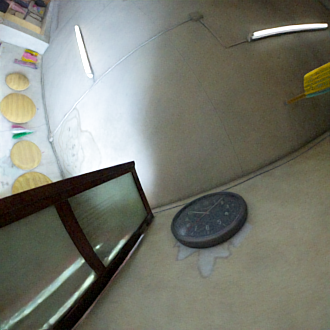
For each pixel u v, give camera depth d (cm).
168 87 76.4
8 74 66.1
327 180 22.5
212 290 19.1
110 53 83.7
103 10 75.9
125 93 86.1
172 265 32.8
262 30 46.0
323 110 43.5
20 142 84.7
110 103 91.3
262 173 61.3
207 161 77.7
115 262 38.7
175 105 77.4
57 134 120.6
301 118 52.7
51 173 116.4
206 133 74.9
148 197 95.1
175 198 88.6
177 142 81.3
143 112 84.5
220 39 58.1
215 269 24.8
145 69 78.3
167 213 75.9
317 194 22.7
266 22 41.9
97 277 29.5
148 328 13.0
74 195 34.8
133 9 68.4
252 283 15.7
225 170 75.2
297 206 26.0
